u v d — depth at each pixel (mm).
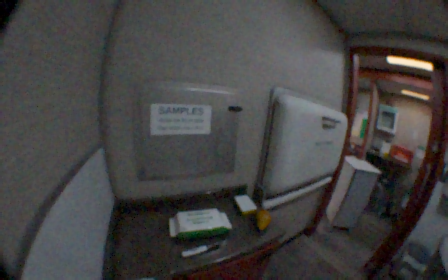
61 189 141
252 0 480
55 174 132
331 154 932
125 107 415
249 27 525
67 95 165
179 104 488
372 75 1322
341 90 1018
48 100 106
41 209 75
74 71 172
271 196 845
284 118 633
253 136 700
